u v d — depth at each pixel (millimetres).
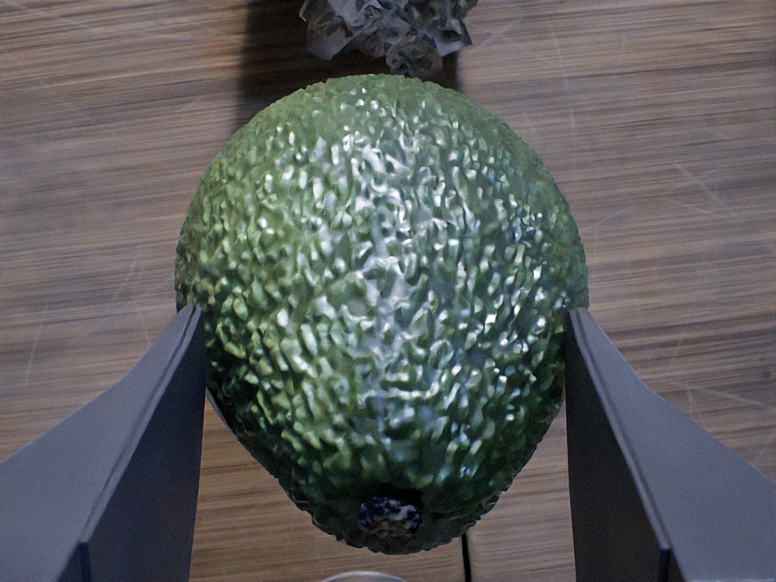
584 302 227
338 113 220
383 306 198
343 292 199
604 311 330
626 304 330
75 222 325
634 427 177
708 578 144
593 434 191
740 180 328
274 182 214
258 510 333
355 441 192
